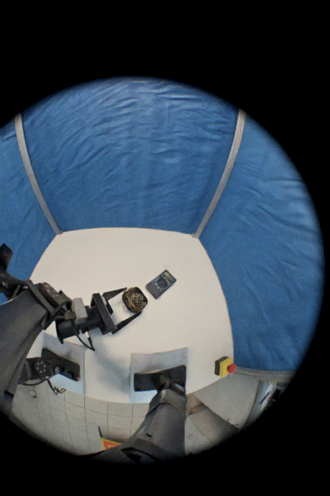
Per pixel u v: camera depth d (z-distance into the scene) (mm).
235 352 159
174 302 334
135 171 293
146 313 313
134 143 169
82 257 447
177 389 81
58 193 332
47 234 474
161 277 365
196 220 491
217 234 388
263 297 120
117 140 154
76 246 495
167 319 299
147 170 283
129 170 287
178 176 284
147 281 384
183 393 70
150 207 465
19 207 196
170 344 247
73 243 511
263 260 129
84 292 346
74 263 424
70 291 343
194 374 165
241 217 201
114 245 496
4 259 107
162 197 403
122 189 378
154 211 486
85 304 319
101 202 436
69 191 343
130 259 445
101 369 192
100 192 383
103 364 204
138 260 443
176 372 171
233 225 259
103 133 114
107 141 153
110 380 170
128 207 470
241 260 242
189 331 267
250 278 192
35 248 388
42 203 329
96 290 354
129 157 230
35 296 79
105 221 553
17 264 263
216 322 272
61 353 191
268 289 103
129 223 567
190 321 289
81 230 591
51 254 461
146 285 345
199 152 146
